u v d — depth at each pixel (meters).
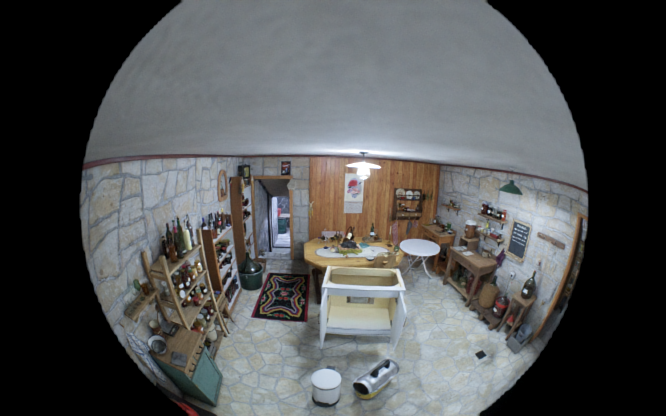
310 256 3.373
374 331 2.396
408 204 4.989
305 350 2.256
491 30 0.079
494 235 2.818
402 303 2.040
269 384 1.606
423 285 3.826
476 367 1.534
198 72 0.200
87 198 0.477
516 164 1.234
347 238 3.921
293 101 0.419
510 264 2.484
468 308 2.863
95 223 0.590
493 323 2.120
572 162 0.332
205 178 2.652
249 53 0.184
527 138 0.389
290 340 2.418
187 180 2.139
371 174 4.766
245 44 0.161
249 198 4.476
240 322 2.618
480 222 3.417
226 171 3.492
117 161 0.841
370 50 0.189
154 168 1.432
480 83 0.203
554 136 0.246
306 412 1.268
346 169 4.690
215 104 0.374
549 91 0.103
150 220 1.396
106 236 0.730
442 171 4.802
